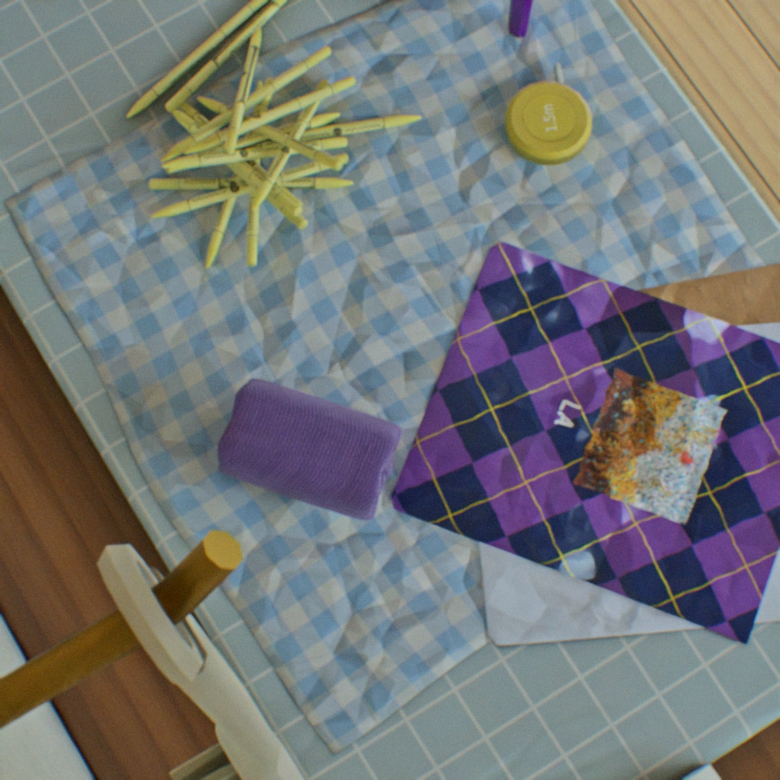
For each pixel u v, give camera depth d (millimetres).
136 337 1069
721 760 1032
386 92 1119
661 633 1021
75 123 1111
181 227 1091
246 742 388
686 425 1054
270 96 1097
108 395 1059
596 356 1066
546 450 1048
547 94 1104
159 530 1036
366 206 1096
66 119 1112
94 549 1064
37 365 1098
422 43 1130
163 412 1055
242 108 1074
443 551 1033
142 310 1074
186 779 474
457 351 1067
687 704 1009
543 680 1013
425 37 1131
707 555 1031
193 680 304
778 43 2013
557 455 1048
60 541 1065
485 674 1013
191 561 287
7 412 1088
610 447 1049
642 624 1021
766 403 1058
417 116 1109
